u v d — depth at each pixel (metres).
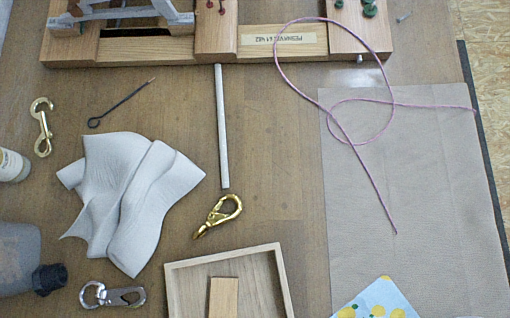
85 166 0.437
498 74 1.466
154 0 0.442
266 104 0.494
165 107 0.499
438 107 0.480
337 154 0.467
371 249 0.430
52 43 0.508
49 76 0.522
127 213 0.403
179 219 0.452
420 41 0.513
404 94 0.488
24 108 0.508
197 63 0.511
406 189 0.450
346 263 0.426
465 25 1.541
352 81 0.499
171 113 0.496
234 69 0.512
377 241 0.432
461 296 0.410
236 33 0.495
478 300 0.408
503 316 0.400
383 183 0.453
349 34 0.493
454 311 0.406
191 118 0.492
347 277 0.422
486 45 1.508
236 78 0.508
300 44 0.498
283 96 0.496
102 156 0.421
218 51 0.483
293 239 0.438
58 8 0.526
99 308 0.424
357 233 0.436
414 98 0.486
